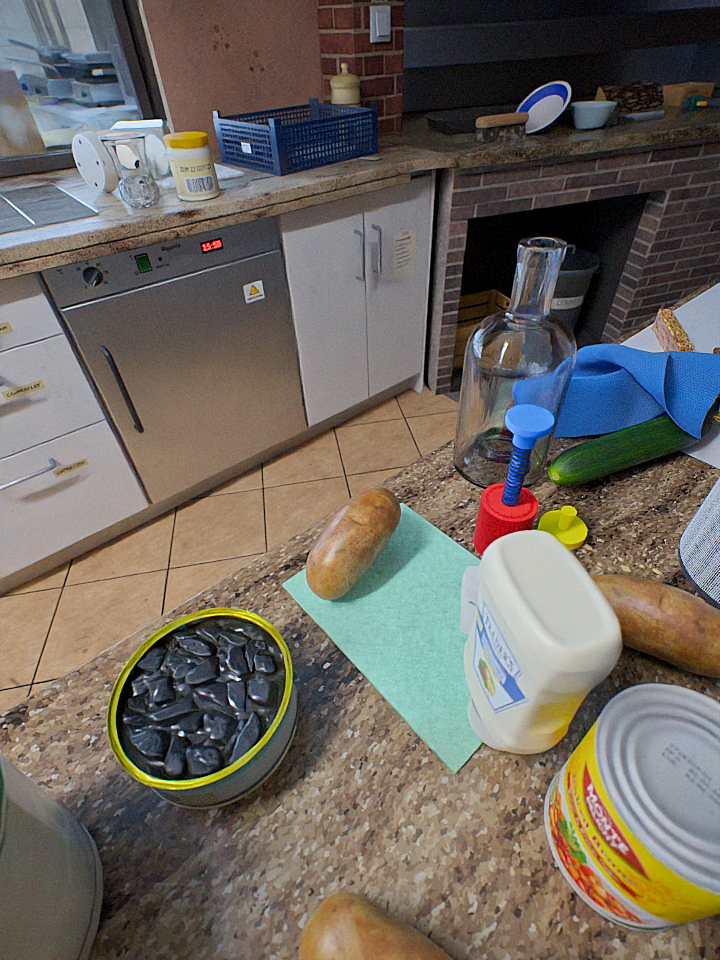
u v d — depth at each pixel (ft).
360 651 1.149
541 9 7.071
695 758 0.686
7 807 0.628
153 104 5.222
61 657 4.307
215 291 4.380
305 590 1.278
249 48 5.362
